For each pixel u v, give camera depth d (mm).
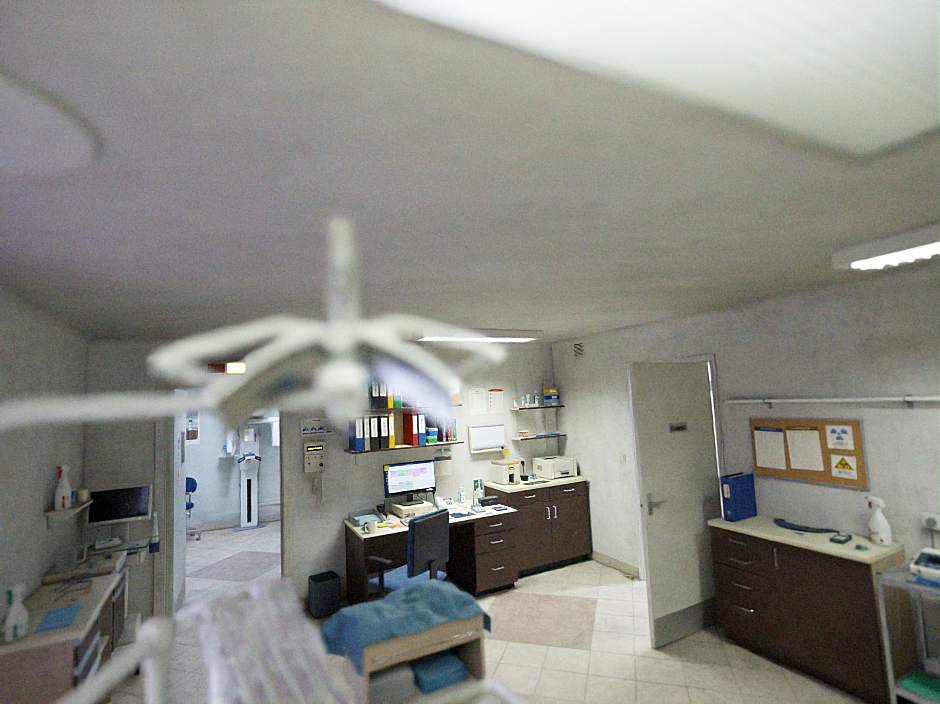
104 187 1308
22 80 879
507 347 5623
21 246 1727
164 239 1726
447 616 2385
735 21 520
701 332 4062
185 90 928
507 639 3633
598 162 1302
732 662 3191
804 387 3340
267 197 1420
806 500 3330
